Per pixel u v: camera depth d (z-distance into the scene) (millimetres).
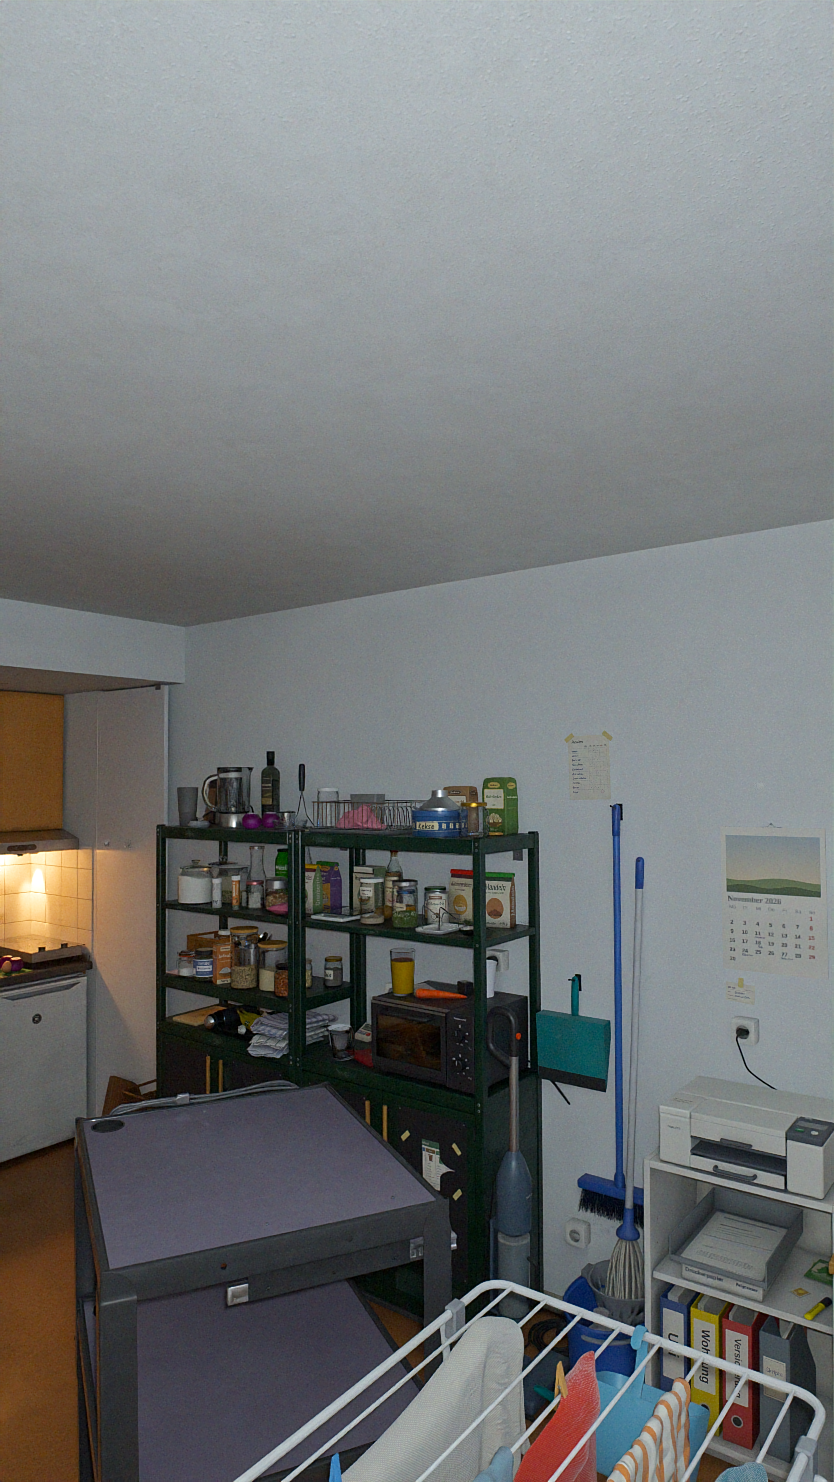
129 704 4320
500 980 3099
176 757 4203
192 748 4135
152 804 4184
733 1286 2244
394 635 3436
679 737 2746
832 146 1000
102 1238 1384
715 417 1785
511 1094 2609
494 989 2985
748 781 2615
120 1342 1280
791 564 2562
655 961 2766
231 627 4002
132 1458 1278
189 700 4160
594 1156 2863
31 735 4483
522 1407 1345
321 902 3362
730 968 2621
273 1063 3231
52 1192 3798
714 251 1211
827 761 2486
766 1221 2502
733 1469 1006
